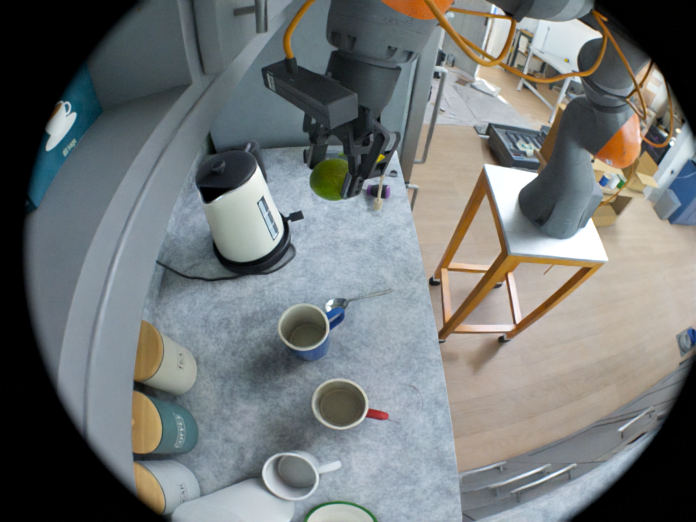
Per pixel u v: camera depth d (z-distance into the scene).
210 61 0.195
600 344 1.476
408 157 0.995
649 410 0.591
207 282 0.601
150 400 0.327
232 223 0.514
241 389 0.482
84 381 0.078
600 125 0.508
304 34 0.605
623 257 1.910
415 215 1.961
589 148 0.605
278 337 0.549
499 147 2.312
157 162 0.158
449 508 0.368
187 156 0.197
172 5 0.127
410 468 0.420
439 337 1.383
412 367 0.534
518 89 3.512
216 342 0.528
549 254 0.779
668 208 2.134
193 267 0.618
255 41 0.335
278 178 0.793
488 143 2.553
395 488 0.396
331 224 0.712
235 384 0.486
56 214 0.107
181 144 0.185
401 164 1.021
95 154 0.138
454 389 1.342
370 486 0.397
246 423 0.446
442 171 2.242
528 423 1.222
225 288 0.597
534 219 0.830
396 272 0.650
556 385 1.339
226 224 0.512
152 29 0.138
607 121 0.474
